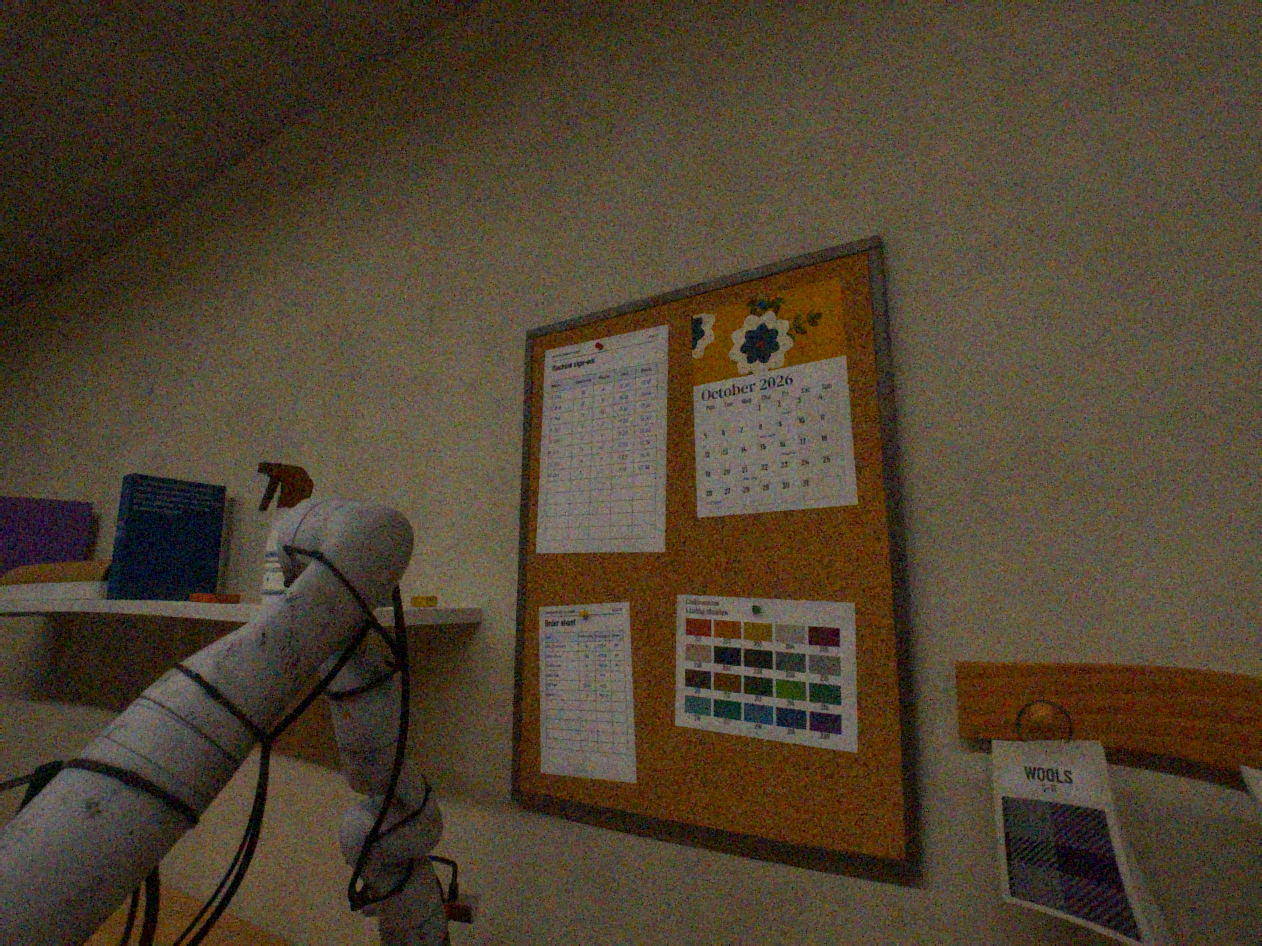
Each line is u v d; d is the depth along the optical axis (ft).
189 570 4.377
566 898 2.771
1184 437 1.910
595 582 2.899
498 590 3.244
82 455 6.585
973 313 2.288
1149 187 2.057
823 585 2.376
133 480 4.135
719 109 2.998
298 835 3.781
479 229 3.748
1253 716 1.723
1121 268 2.061
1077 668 1.914
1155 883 1.815
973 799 2.051
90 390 6.759
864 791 2.193
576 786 2.787
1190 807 1.797
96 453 6.390
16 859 1.348
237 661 1.642
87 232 6.743
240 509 4.659
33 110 5.208
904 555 2.244
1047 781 1.800
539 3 3.813
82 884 1.371
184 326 5.702
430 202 4.035
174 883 4.384
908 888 2.104
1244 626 1.790
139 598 4.096
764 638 2.454
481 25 4.080
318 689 1.799
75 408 6.909
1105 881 1.710
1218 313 1.920
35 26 4.541
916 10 2.564
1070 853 1.749
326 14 4.181
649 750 2.636
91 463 6.420
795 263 2.623
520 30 3.861
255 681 1.653
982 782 2.046
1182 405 1.924
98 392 6.626
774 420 2.570
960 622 2.160
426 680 3.406
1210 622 1.820
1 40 4.703
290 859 3.789
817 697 2.321
